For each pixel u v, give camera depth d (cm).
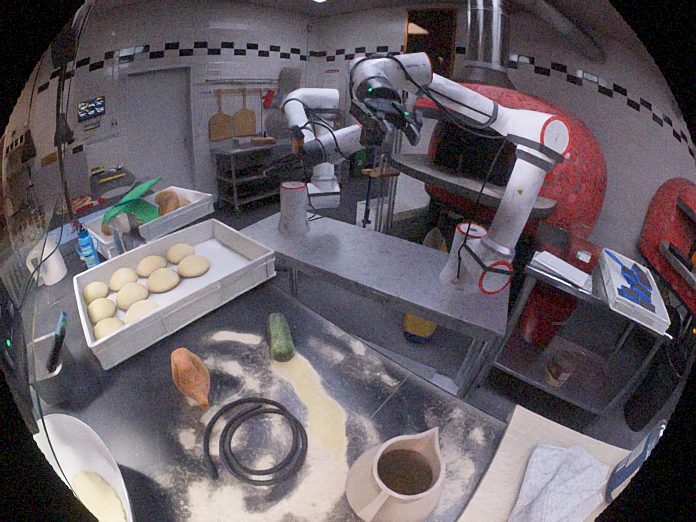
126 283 73.3
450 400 53.2
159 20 205.1
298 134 72.4
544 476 31.4
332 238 124.8
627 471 17.6
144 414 42.7
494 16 109.8
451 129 178.6
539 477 31.4
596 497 20.8
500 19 110.1
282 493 35.2
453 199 187.2
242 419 46.0
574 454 31.8
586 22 141.2
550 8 114.3
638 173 185.2
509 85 126.4
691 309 78.5
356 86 50.7
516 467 36.0
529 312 148.5
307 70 406.2
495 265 72.8
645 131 158.7
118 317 63.6
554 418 125.9
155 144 290.3
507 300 91.0
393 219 263.5
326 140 76.1
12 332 12.3
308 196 119.3
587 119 210.3
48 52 86.6
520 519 24.5
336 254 112.9
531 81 237.0
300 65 393.6
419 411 51.1
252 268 81.2
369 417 50.0
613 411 115.4
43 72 104.9
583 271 109.0
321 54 403.5
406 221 276.6
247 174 362.6
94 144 218.8
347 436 46.1
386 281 98.6
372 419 49.6
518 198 65.9
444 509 32.5
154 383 50.0
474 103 65.8
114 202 148.8
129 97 236.5
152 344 59.5
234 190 339.4
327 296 229.7
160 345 59.8
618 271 108.4
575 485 25.6
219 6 251.3
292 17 338.2
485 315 84.0
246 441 43.0
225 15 265.3
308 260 107.8
